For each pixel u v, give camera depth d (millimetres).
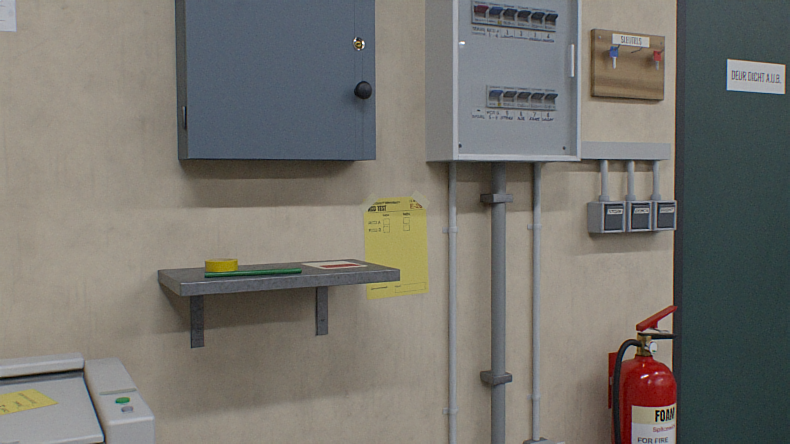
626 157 1823
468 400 1683
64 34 1282
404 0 1571
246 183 1435
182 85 1321
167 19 1357
